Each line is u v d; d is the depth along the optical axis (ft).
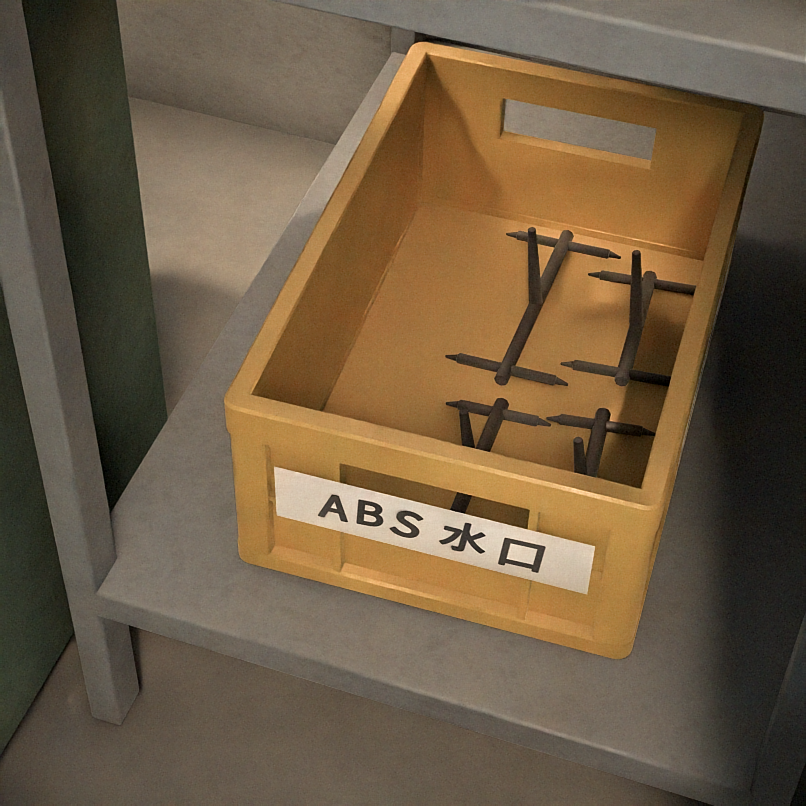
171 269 3.771
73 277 2.559
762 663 2.582
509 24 1.638
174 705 2.967
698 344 2.509
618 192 3.119
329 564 2.620
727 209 2.731
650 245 3.183
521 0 1.616
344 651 2.581
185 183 3.985
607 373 2.938
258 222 3.891
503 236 3.208
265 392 2.494
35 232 2.118
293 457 2.475
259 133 4.127
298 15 3.864
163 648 3.051
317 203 3.332
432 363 2.964
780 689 2.337
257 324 3.085
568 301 3.084
